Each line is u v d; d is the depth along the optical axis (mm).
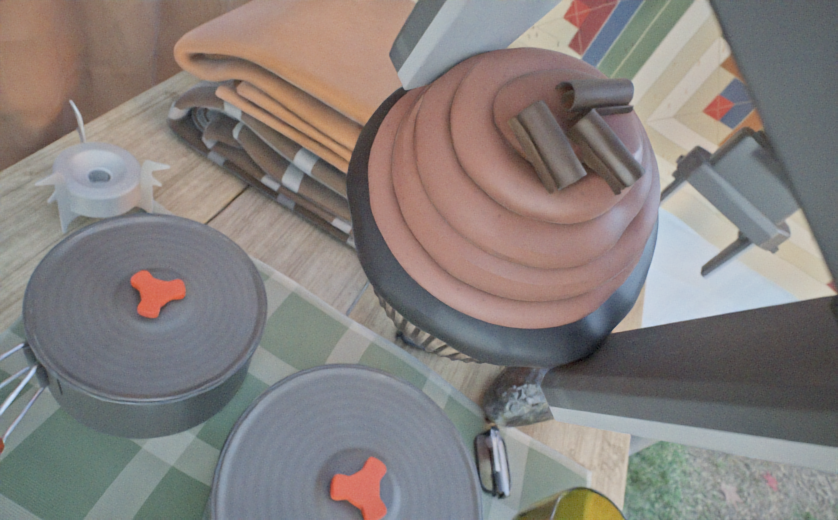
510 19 88
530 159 75
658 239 873
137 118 547
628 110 83
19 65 451
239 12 506
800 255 723
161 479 364
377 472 305
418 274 91
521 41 685
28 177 459
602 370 87
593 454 522
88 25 528
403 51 93
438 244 86
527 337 91
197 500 365
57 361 315
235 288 391
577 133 77
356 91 456
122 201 439
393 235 92
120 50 566
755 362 65
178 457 377
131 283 354
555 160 73
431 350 122
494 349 91
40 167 470
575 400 91
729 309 919
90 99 591
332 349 476
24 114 487
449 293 90
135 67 592
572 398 91
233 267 401
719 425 65
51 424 358
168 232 397
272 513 282
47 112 502
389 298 93
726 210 489
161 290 356
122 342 337
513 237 80
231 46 442
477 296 90
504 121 79
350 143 463
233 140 521
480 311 90
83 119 604
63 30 505
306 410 323
